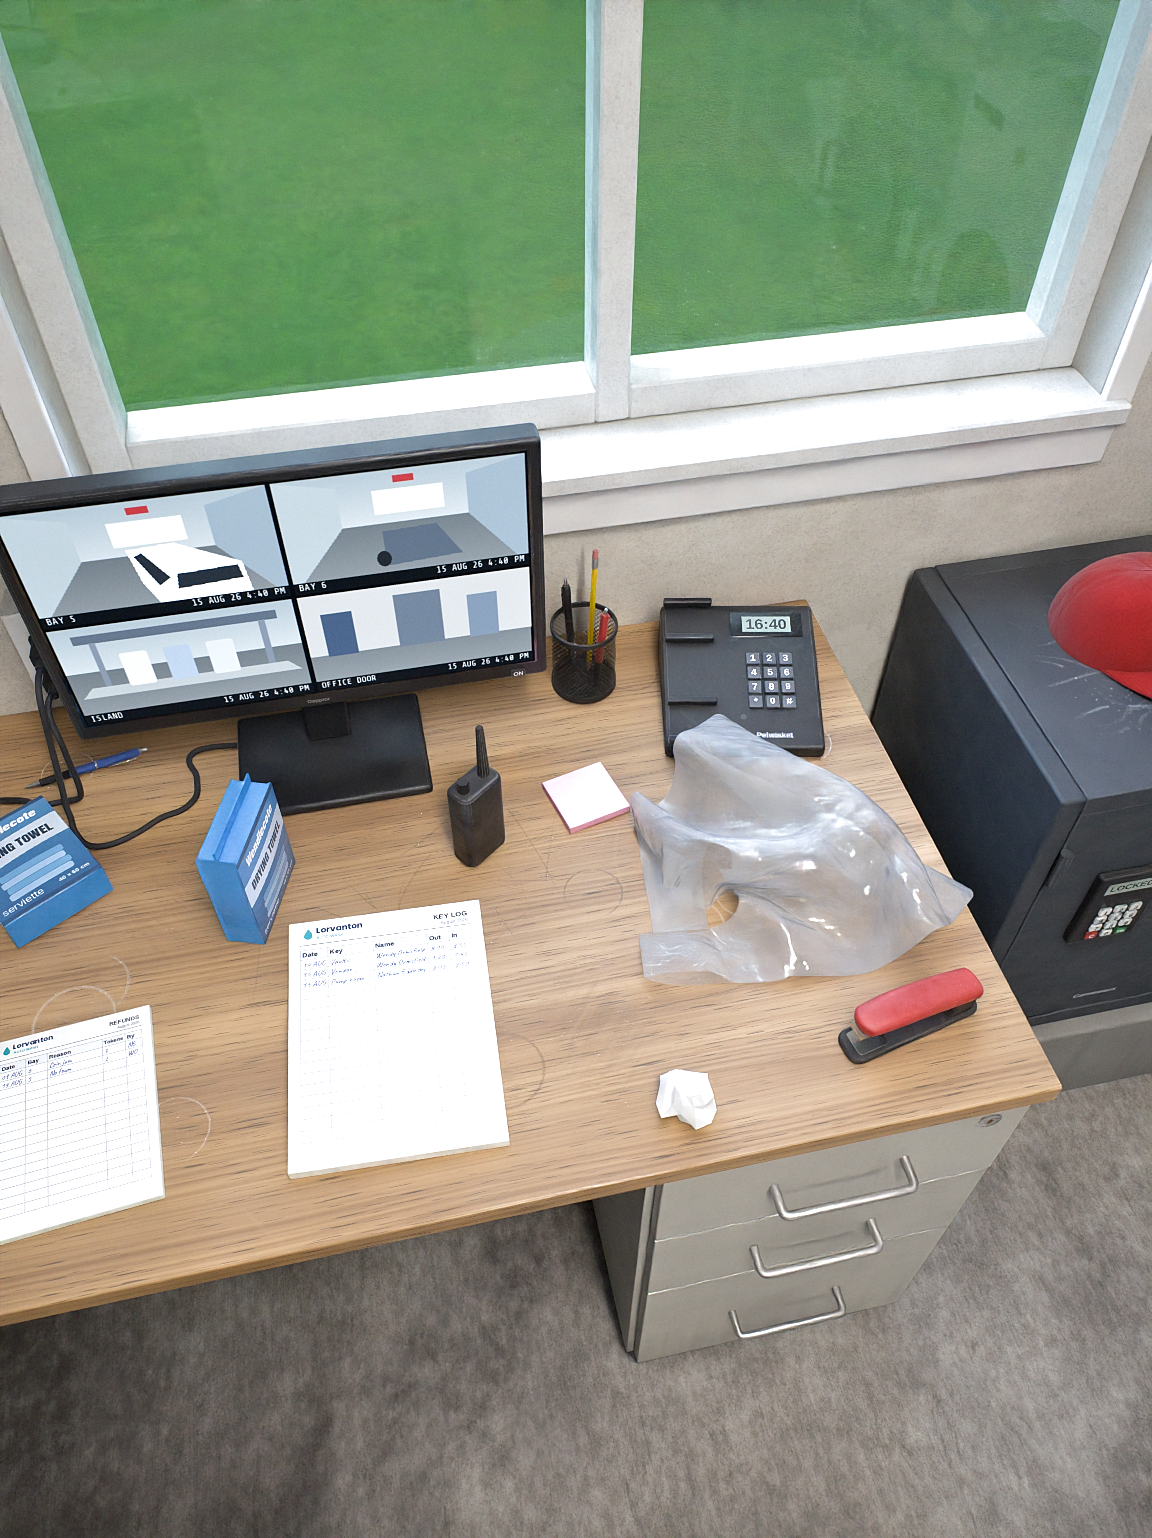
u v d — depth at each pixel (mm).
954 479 1453
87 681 1193
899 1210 1311
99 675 1190
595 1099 1091
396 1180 1040
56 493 1035
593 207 1212
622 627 1527
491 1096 1080
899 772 1696
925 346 1409
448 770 1362
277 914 1228
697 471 1337
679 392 1369
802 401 1407
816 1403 1585
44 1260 994
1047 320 1423
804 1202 1220
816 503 1450
